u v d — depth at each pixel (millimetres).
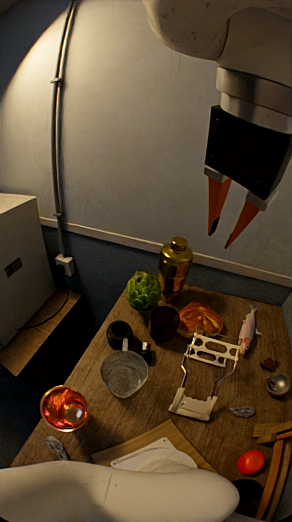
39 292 812
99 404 315
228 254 578
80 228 729
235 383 361
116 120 475
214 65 298
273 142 94
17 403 768
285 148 89
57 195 669
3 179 762
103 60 364
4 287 595
